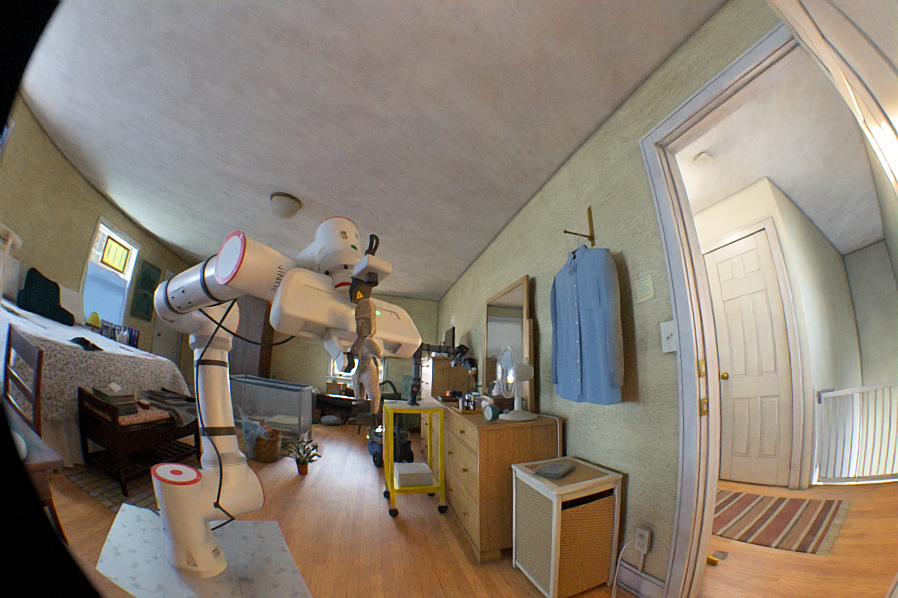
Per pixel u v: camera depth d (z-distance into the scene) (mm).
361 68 1197
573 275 1491
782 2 296
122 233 1886
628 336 1273
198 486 273
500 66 1268
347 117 1502
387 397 4567
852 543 408
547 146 1841
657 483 938
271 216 2528
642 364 1167
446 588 876
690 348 945
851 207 2058
